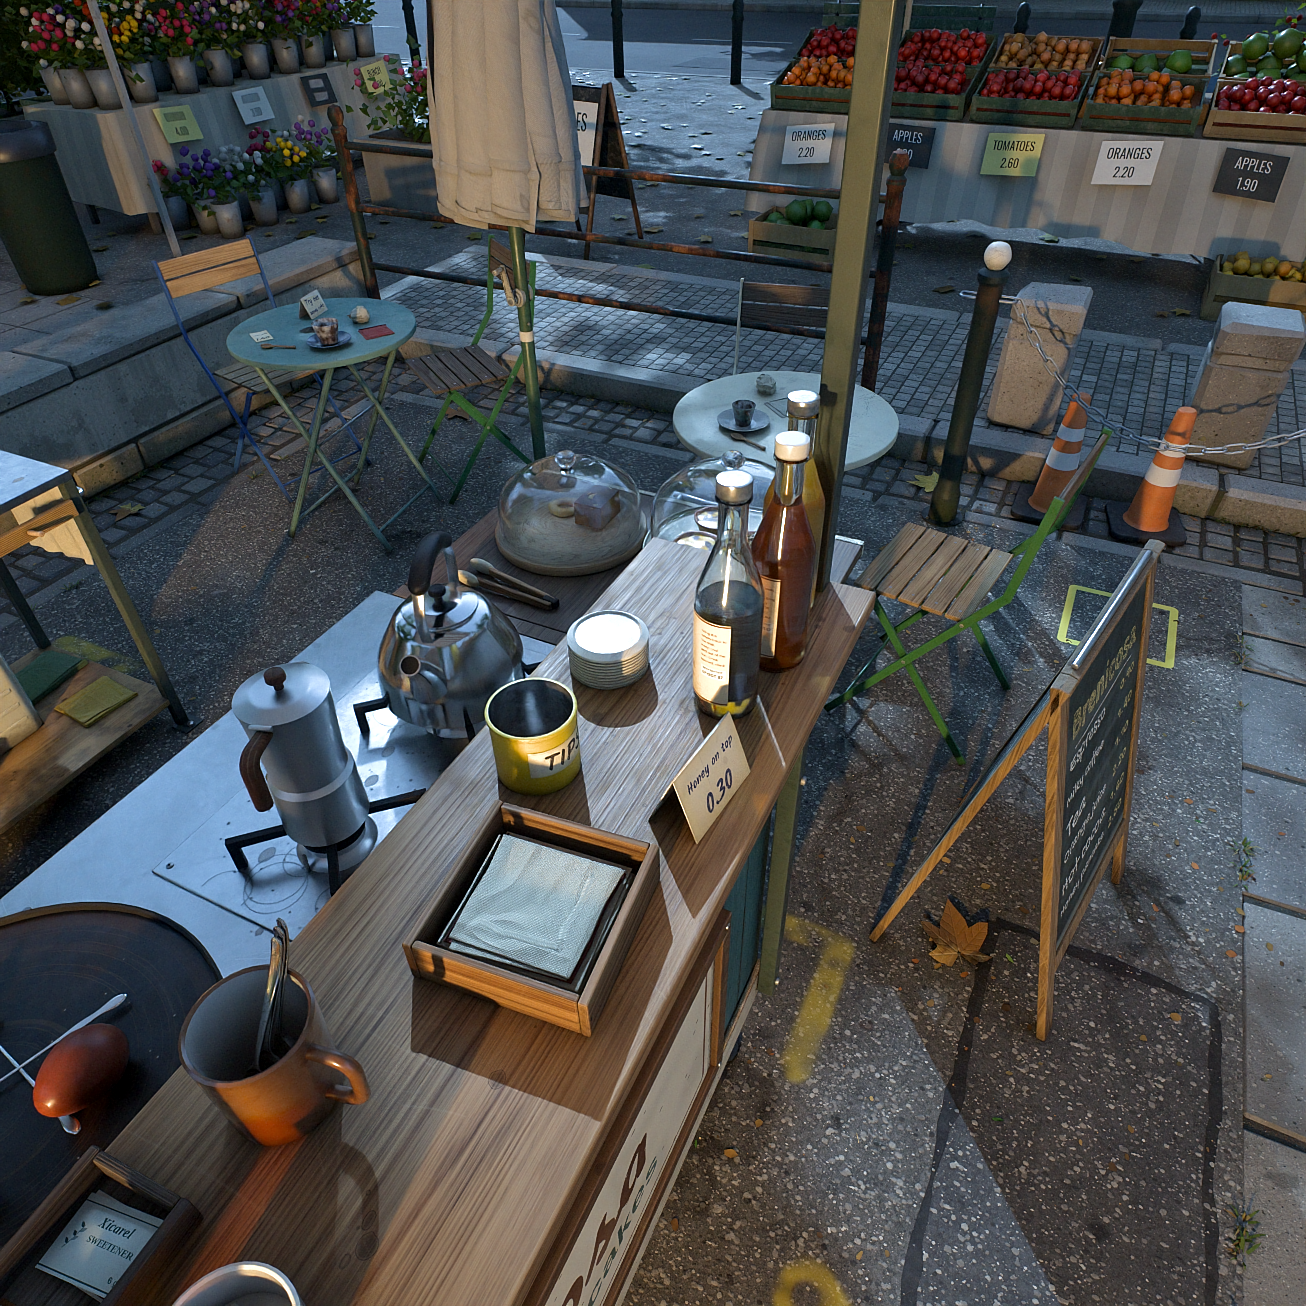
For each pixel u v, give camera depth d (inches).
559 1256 35.45
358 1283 21.48
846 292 33.68
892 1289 60.02
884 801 92.09
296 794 38.86
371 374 177.10
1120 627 63.89
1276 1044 72.30
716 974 49.51
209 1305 20.62
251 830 43.90
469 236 245.50
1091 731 63.66
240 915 40.28
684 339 175.68
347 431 146.70
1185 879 84.32
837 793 93.00
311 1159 23.61
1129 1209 63.42
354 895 29.84
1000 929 80.56
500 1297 21.22
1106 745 68.37
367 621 56.70
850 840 88.35
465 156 86.66
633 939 28.42
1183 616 114.49
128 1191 22.88
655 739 35.12
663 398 161.00
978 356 116.53
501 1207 22.68
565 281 203.09
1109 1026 73.60
